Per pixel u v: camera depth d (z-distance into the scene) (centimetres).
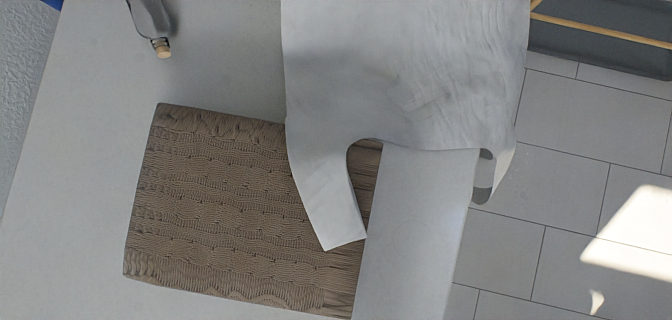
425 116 39.0
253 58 39.7
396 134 36.3
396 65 39.2
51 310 38.3
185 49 39.8
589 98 124.8
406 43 38.7
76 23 40.0
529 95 125.0
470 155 39.0
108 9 40.1
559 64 125.5
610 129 124.2
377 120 35.7
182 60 39.7
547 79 125.3
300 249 33.1
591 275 121.4
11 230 38.8
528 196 123.0
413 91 39.1
